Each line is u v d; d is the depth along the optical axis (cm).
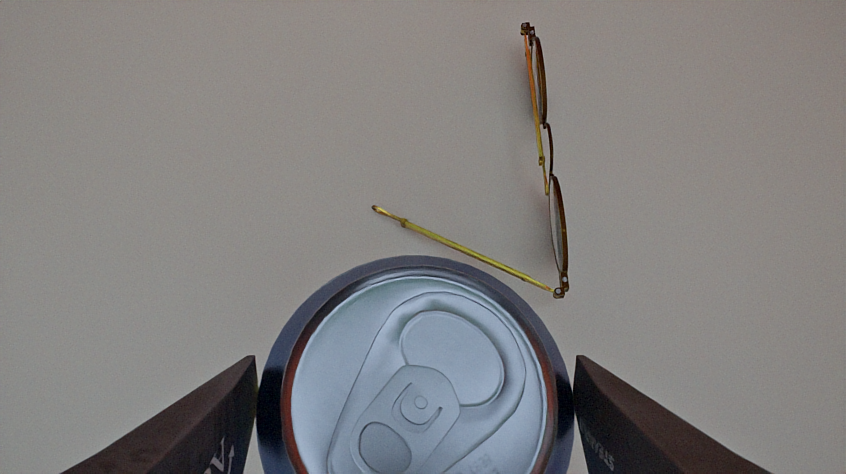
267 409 11.5
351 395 10.9
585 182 25.9
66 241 24.1
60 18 27.8
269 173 25.5
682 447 8.8
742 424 22.7
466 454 10.6
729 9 29.6
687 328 23.9
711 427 22.6
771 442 22.5
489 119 26.8
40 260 23.8
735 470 8.3
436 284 11.6
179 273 23.8
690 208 25.7
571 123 26.9
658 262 24.8
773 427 22.7
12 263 23.7
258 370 22.6
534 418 10.8
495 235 24.9
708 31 29.0
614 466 10.3
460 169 25.9
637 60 28.3
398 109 26.8
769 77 28.3
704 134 27.0
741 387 23.2
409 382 10.9
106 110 26.2
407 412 10.7
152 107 26.3
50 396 22.0
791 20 29.5
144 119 26.1
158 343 22.8
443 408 10.7
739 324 24.0
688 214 25.6
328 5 28.7
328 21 28.3
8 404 21.8
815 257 25.2
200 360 22.7
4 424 21.6
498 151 26.3
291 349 11.5
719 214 25.7
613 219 25.4
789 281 24.7
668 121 27.2
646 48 28.5
